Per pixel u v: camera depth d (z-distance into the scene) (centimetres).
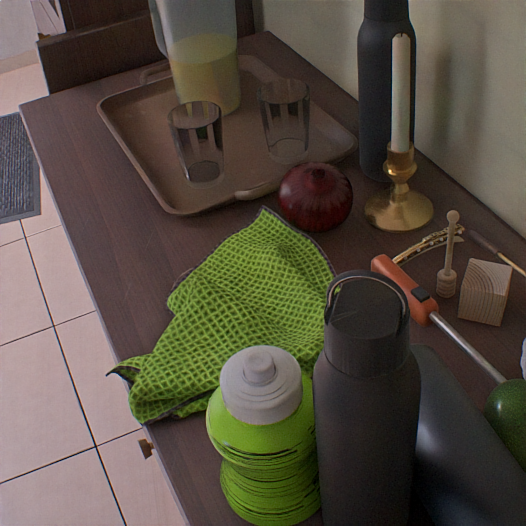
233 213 91.5
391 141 82.9
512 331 72.2
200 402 67.4
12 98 300.9
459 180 93.1
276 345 69.5
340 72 114.2
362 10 101.0
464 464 51.7
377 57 82.6
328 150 100.2
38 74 316.9
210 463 63.1
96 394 172.8
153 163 101.3
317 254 83.3
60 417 167.8
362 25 83.4
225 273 82.3
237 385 50.9
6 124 282.0
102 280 83.6
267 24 135.1
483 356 70.0
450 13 82.5
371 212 88.2
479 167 87.9
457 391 58.0
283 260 80.3
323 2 111.1
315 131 104.3
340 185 84.4
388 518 51.0
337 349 41.4
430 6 85.6
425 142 97.8
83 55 123.4
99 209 94.5
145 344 75.2
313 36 118.7
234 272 82.4
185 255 85.9
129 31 124.9
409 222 86.0
